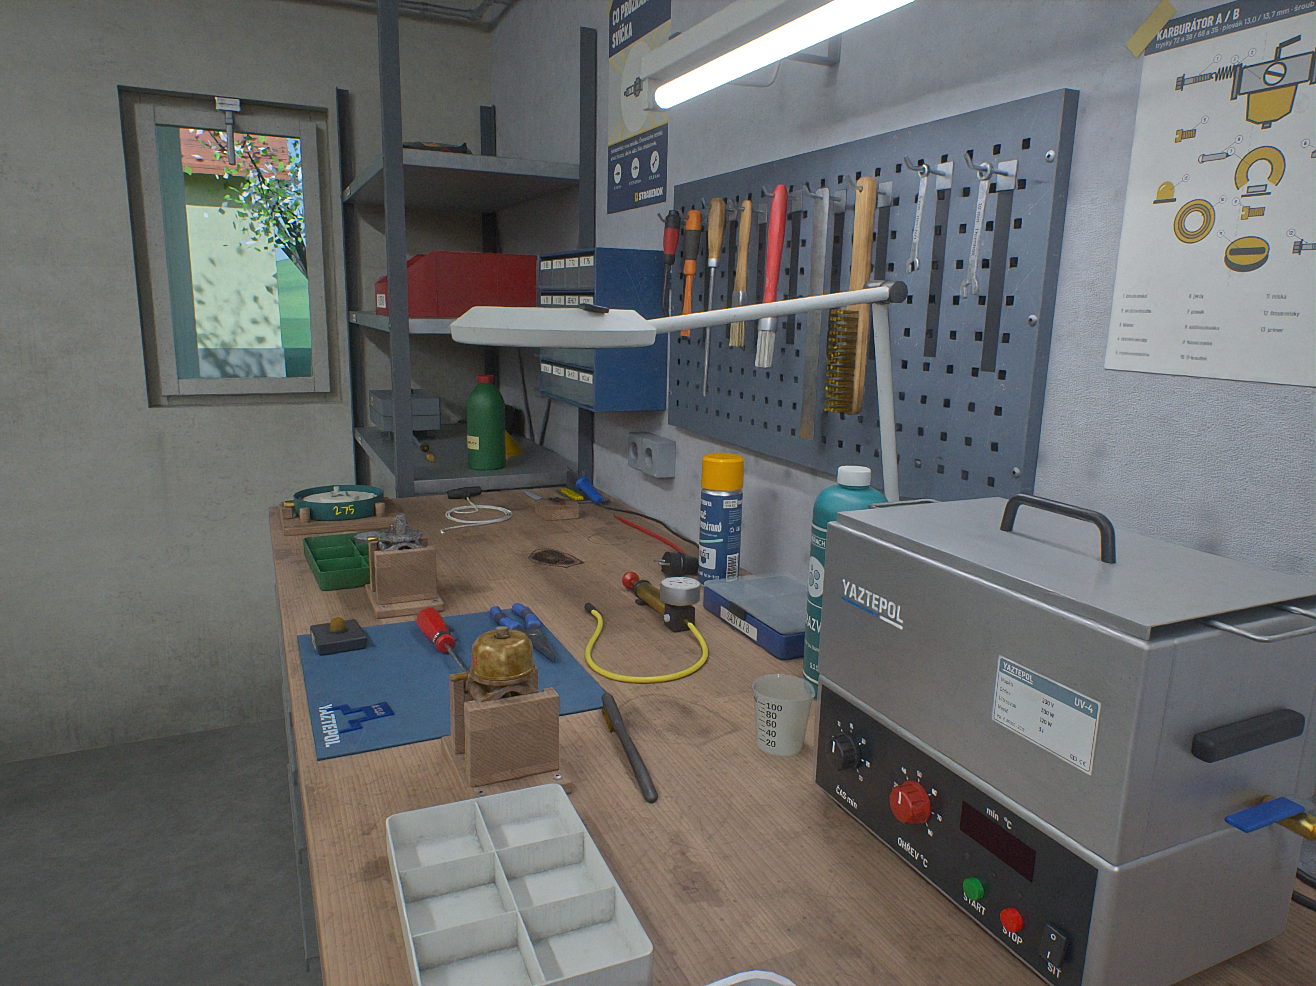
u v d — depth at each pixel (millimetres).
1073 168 841
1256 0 681
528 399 2538
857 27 1114
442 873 625
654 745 852
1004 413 913
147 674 2595
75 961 1756
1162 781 494
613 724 860
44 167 2255
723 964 571
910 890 648
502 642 763
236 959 1772
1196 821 517
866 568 676
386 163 1761
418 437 2512
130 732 2607
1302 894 644
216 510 2587
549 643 1093
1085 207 832
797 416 1259
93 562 2478
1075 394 856
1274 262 682
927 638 619
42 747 2516
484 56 2653
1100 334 827
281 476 2644
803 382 1185
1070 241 850
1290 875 578
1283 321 679
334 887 636
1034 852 543
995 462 928
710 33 977
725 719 910
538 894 631
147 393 2462
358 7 2485
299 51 2445
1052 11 851
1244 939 569
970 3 943
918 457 1035
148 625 2570
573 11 2009
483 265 2058
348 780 778
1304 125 657
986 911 584
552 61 2160
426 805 742
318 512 1609
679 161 1582
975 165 866
